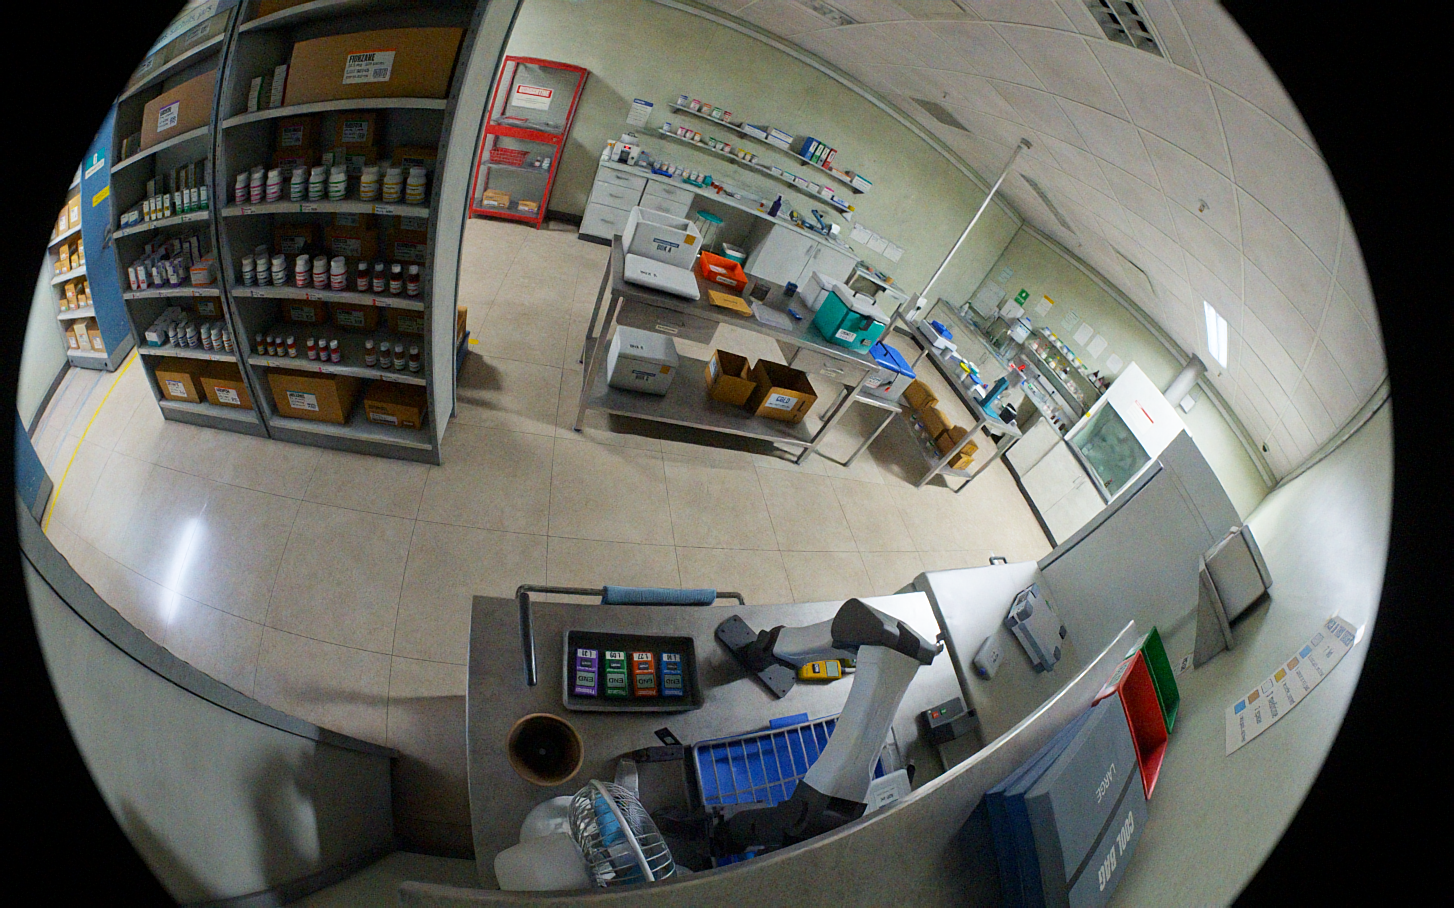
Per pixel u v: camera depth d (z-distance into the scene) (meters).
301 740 0.408
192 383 0.968
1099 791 0.167
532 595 1.562
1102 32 0.393
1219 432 2.156
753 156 3.826
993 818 0.198
